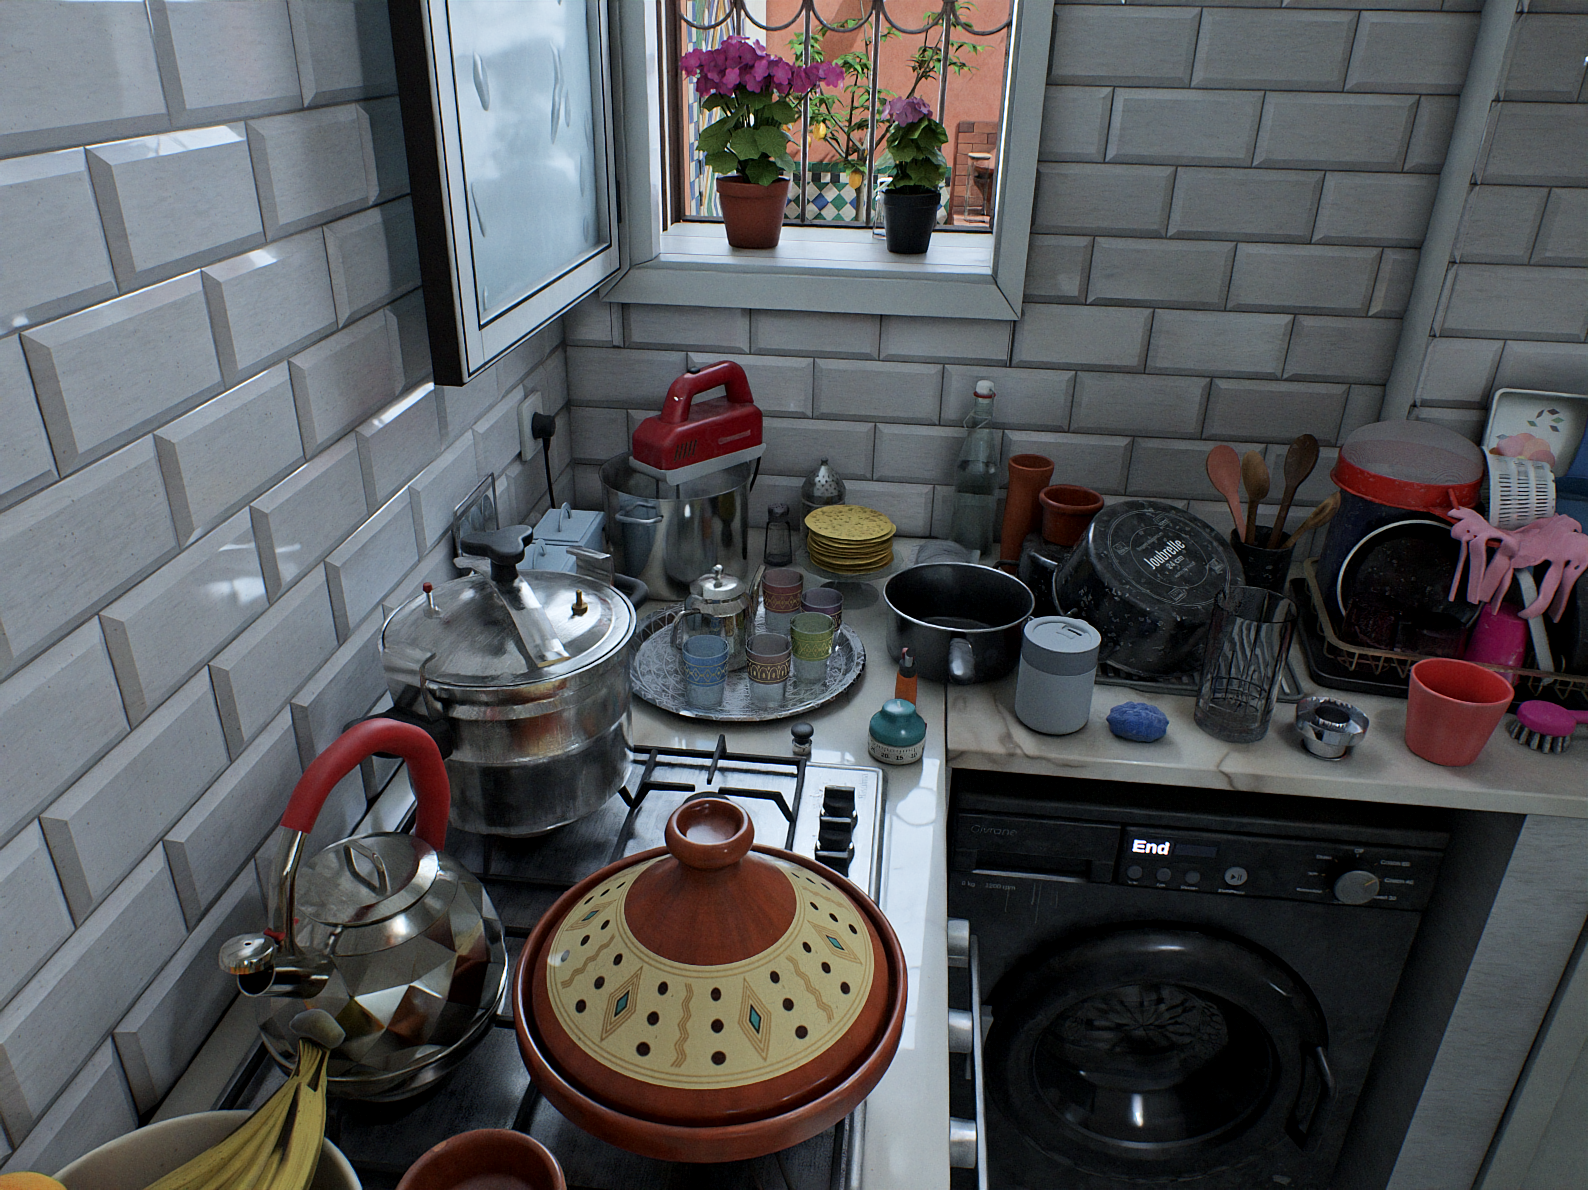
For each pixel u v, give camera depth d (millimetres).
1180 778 1358
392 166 1207
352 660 1193
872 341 1786
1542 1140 1557
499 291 1331
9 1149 766
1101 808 1449
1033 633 1388
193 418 908
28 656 751
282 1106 752
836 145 6039
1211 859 1460
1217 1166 1642
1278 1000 1500
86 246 772
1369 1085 1706
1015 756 1370
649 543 1653
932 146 1775
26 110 713
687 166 3844
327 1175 767
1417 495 1504
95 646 807
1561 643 1477
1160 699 1481
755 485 1913
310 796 789
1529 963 1429
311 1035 767
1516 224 1518
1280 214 1637
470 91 1211
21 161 719
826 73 1747
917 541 1905
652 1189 850
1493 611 1436
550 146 1453
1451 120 1561
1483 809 1331
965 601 1642
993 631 1463
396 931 839
